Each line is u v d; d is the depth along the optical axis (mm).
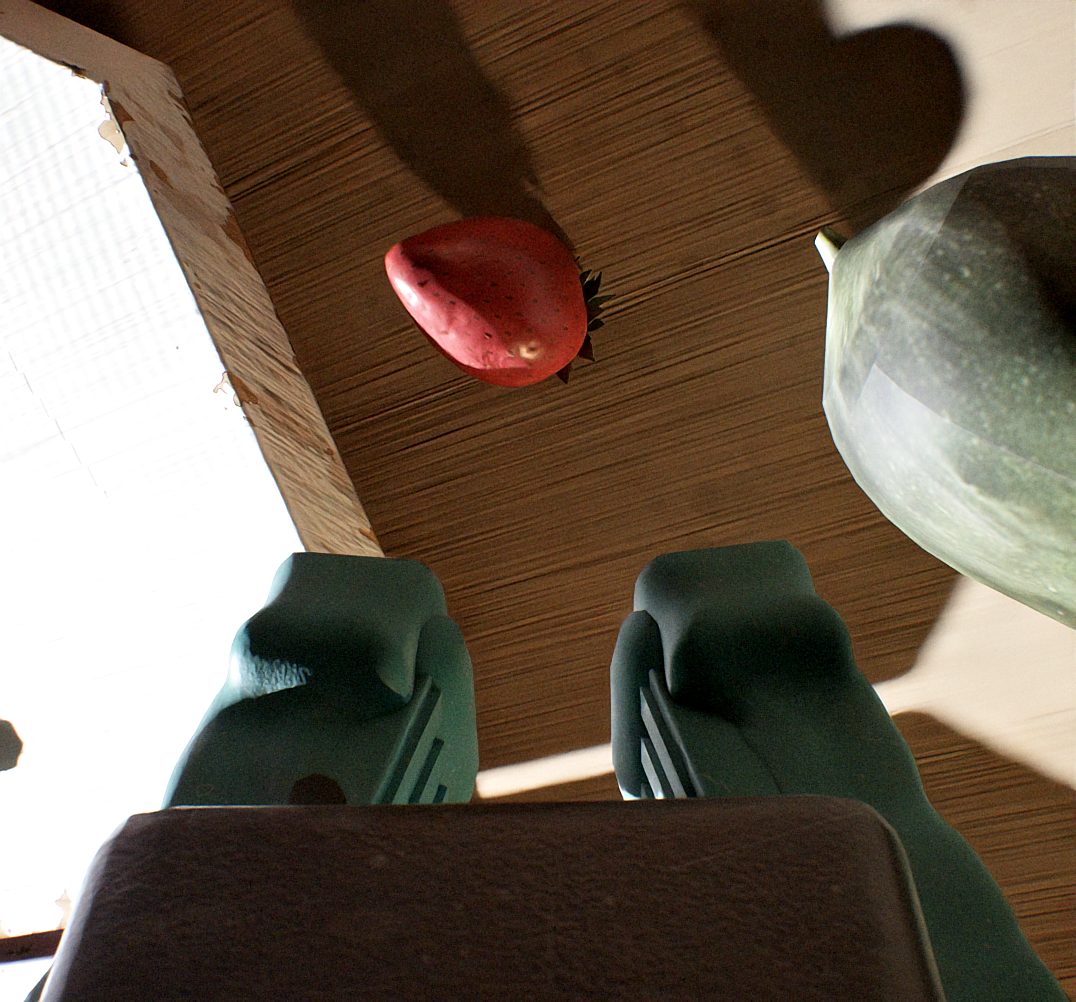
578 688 258
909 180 211
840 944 56
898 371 171
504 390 246
